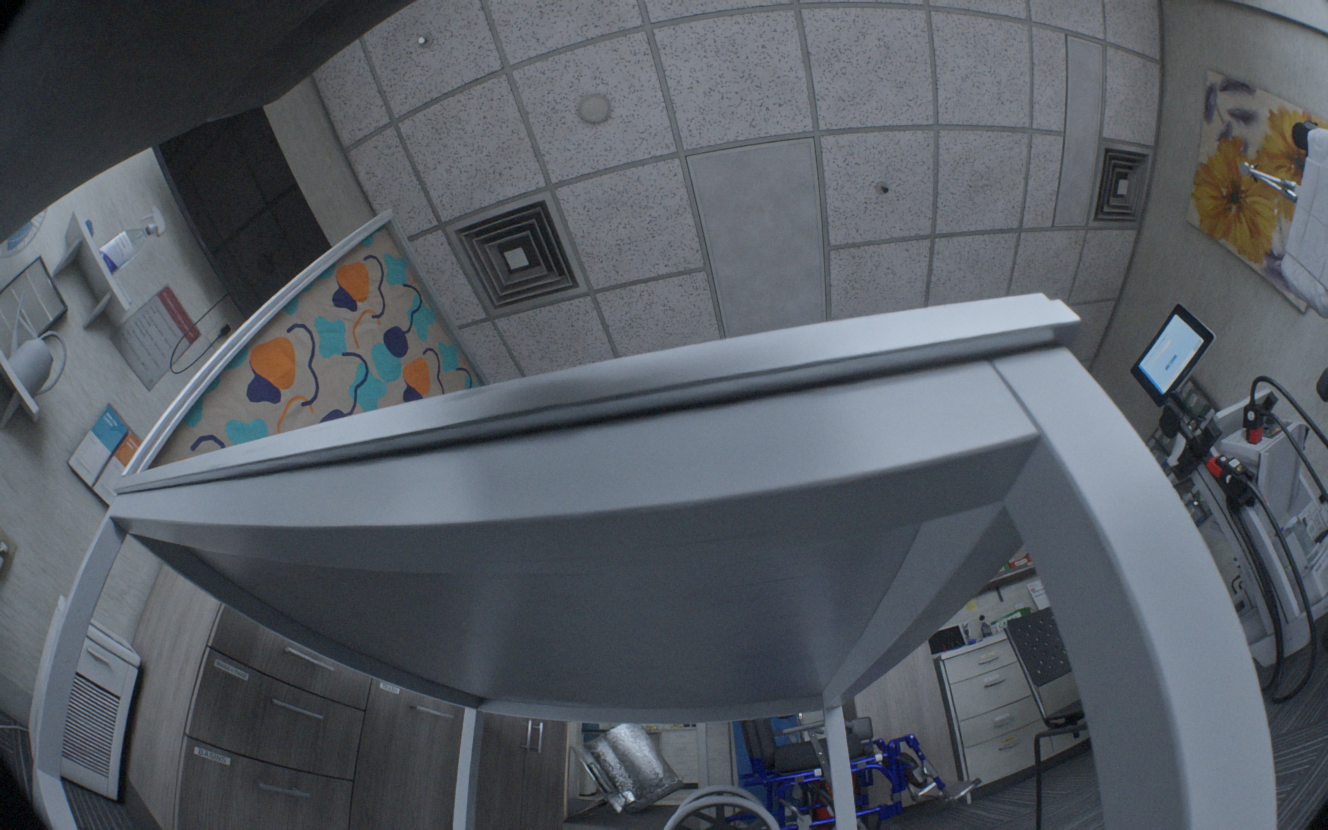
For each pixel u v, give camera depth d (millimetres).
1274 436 554
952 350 140
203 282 856
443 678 747
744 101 1539
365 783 582
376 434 172
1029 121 1435
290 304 714
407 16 1120
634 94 1514
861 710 1680
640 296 2227
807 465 126
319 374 792
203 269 851
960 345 138
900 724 1562
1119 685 60
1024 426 114
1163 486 80
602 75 1447
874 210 1877
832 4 1204
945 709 1613
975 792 1179
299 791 396
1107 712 61
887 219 1906
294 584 357
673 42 1355
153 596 499
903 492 127
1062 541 100
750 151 1708
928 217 1880
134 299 583
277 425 656
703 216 1929
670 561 153
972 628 2240
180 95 88
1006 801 941
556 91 1481
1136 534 75
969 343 138
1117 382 2292
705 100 1539
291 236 1156
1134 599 64
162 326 698
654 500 129
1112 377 2345
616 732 2739
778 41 1341
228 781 271
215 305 855
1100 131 1357
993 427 118
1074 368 124
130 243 487
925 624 266
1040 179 1639
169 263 706
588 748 2610
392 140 1528
